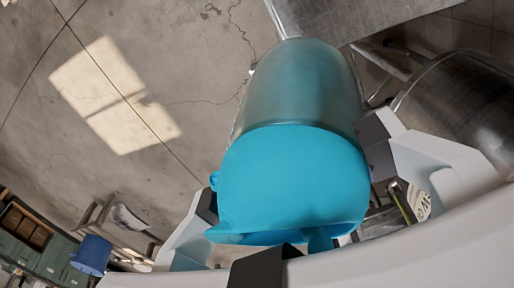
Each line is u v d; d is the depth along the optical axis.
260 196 0.062
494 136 0.240
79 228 1.550
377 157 0.060
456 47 0.663
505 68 0.279
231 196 0.067
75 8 0.845
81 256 1.378
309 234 0.069
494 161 0.230
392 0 0.239
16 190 1.889
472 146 0.272
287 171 0.060
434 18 0.713
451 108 0.328
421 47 0.915
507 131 0.223
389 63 0.546
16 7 0.751
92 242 1.517
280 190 0.060
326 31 0.271
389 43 1.009
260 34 1.039
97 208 2.020
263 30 1.026
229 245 2.484
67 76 1.085
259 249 2.573
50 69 1.037
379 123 0.061
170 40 1.029
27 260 1.762
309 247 0.067
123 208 1.916
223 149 1.512
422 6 0.239
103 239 1.608
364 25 0.264
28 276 1.818
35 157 1.522
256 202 0.062
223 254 2.670
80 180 1.721
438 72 0.384
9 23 0.795
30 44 0.910
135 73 1.128
